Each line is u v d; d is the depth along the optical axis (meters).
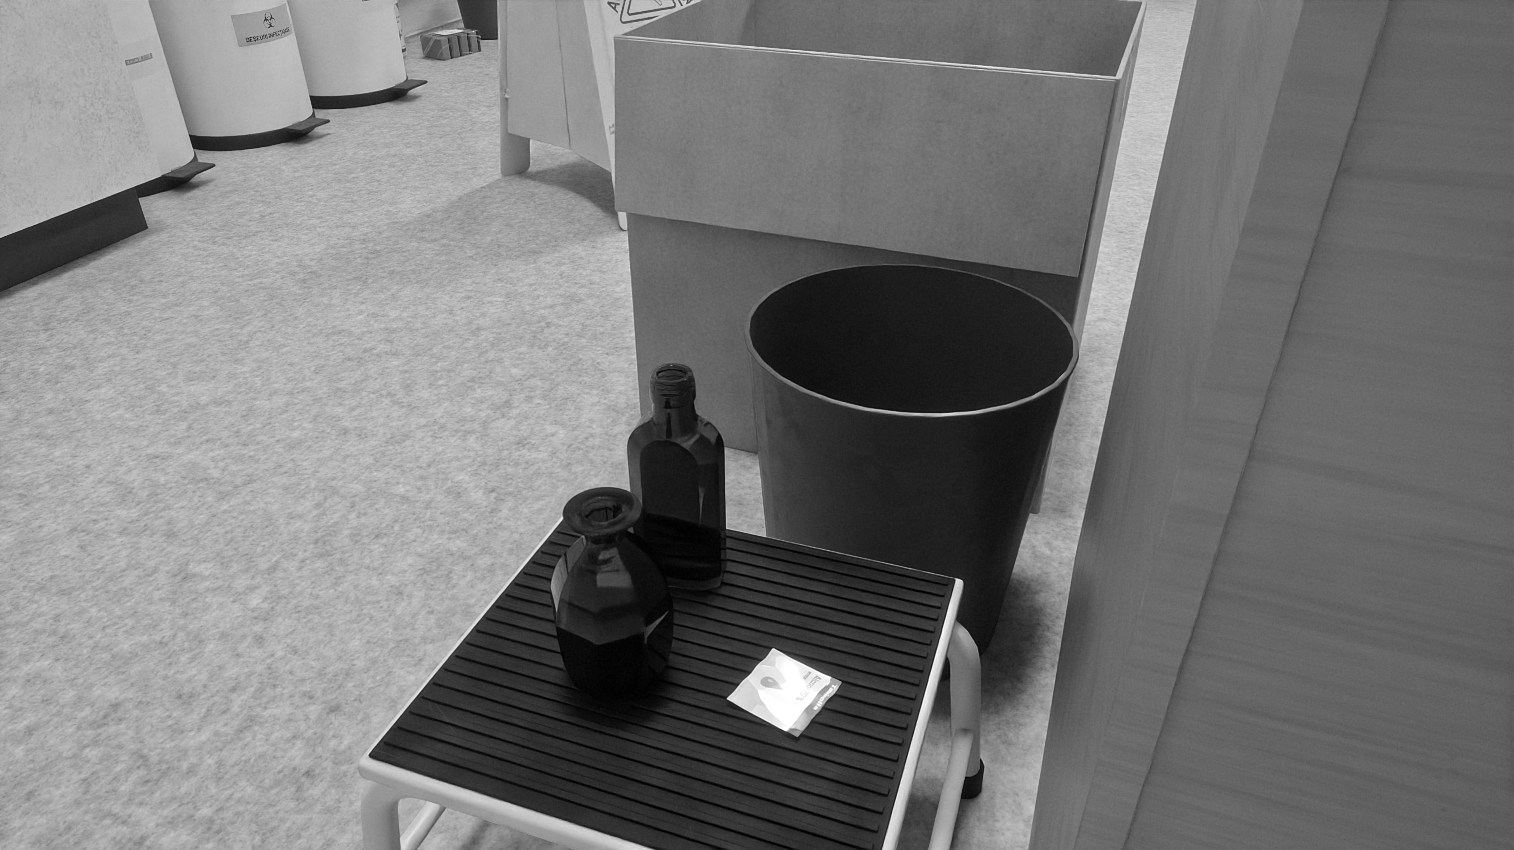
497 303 1.547
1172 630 0.299
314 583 1.008
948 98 0.903
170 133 1.967
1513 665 0.271
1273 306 0.242
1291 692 0.300
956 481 0.744
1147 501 0.339
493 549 1.052
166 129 1.955
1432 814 0.304
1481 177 0.217
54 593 0.997
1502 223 0.220
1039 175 0.899
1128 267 1.653
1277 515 0.273
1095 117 0.865
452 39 2.883
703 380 1.172
